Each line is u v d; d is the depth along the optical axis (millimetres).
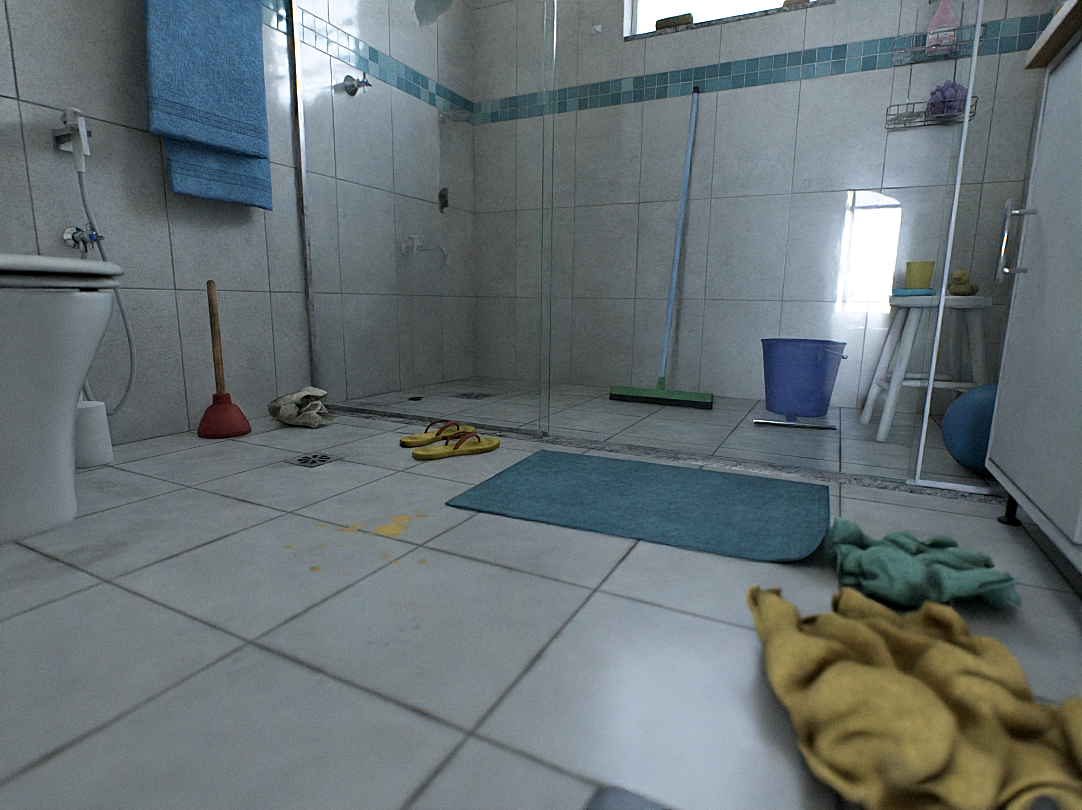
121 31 1400
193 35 1460
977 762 416
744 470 1355
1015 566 867
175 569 817
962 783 412
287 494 1139
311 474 1271
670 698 567
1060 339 790
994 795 410
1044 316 861
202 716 530
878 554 768
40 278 779
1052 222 867
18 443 870
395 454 1446
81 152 1295
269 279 1842
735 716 543
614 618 711
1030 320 923
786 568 852
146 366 1533
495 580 803
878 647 544
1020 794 441
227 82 1554
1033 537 979
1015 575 838
